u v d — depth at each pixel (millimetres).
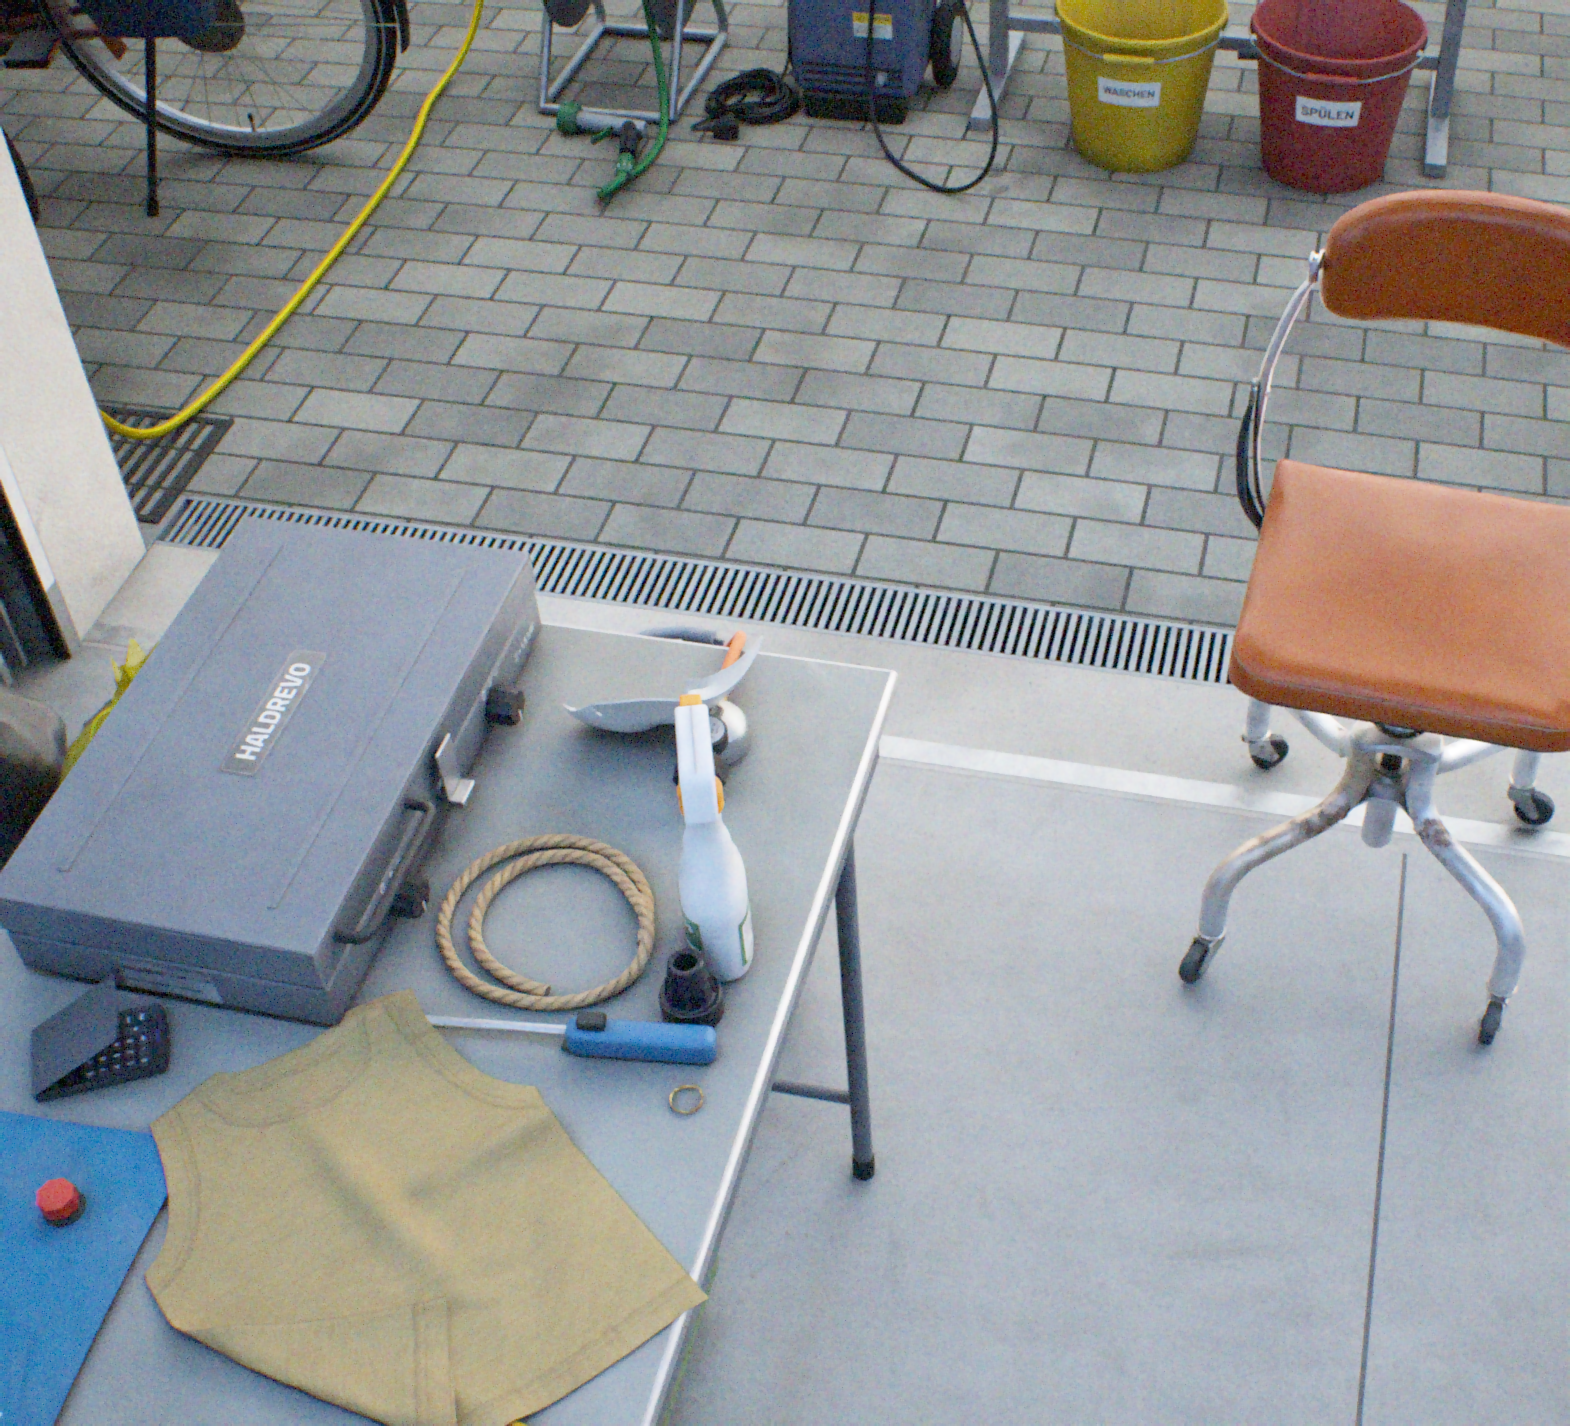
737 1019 1578
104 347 3481
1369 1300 2177
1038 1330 2160
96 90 4156
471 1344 1383
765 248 3656
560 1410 1351
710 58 4139
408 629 1751
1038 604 2971
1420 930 2534
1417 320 2206
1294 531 2264
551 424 3295
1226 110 3994
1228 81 4079
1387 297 2177
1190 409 3298
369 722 1671
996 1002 2466
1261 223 3695
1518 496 3133
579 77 4132
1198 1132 2332
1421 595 2189
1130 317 3485
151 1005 1582
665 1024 1539
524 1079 1541
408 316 3525
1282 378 3356
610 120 3931
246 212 3787
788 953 1623
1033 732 2787
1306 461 3199
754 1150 2323
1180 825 2664
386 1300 1407
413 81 4138
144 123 4047
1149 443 3236
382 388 3375
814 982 2491
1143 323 3472
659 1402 1364
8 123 4068
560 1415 1349
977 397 3328
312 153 3938
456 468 3218
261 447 3268
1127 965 2503
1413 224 2116
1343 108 3616
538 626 1869
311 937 1512
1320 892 2580
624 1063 1550
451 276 3612
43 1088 1519
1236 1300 2181
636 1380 1366
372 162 3907
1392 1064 2393
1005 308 3509
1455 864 2357
